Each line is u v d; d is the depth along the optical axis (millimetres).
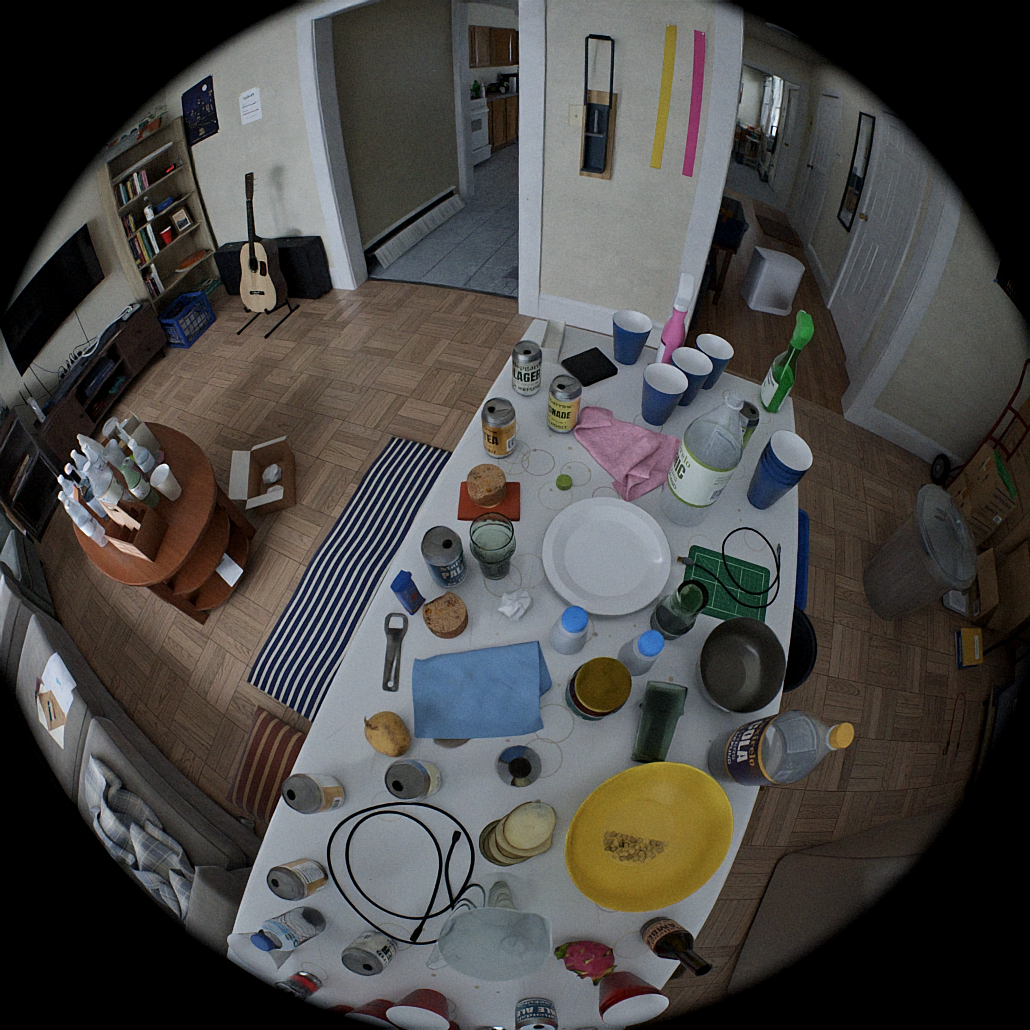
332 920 434
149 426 1419
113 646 1338
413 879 503
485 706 666
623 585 772
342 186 2070
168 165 1787
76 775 659
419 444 1901
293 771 593
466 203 3494
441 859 524
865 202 1837
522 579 794
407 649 723
